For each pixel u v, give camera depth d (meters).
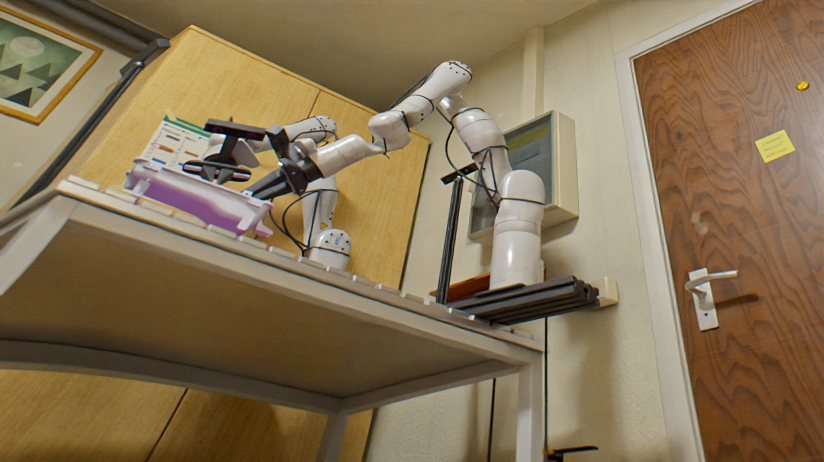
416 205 2.320
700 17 2.086
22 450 1.292
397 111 1.505
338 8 2.591
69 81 2.260
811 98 1.614
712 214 1.550
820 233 1.351
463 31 2.683
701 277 1.376
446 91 1.668
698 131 1.765
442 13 2.612
